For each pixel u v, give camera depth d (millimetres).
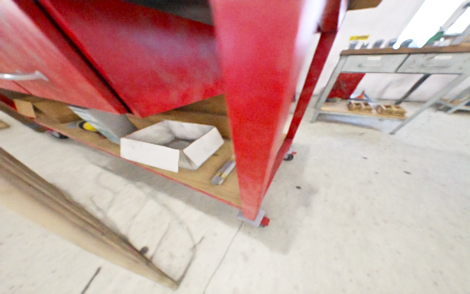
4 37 187
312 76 487
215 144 572
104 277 444
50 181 805
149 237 543
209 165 557
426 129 1335
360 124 1454
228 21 68
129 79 209
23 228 578
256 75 83
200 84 335
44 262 479
